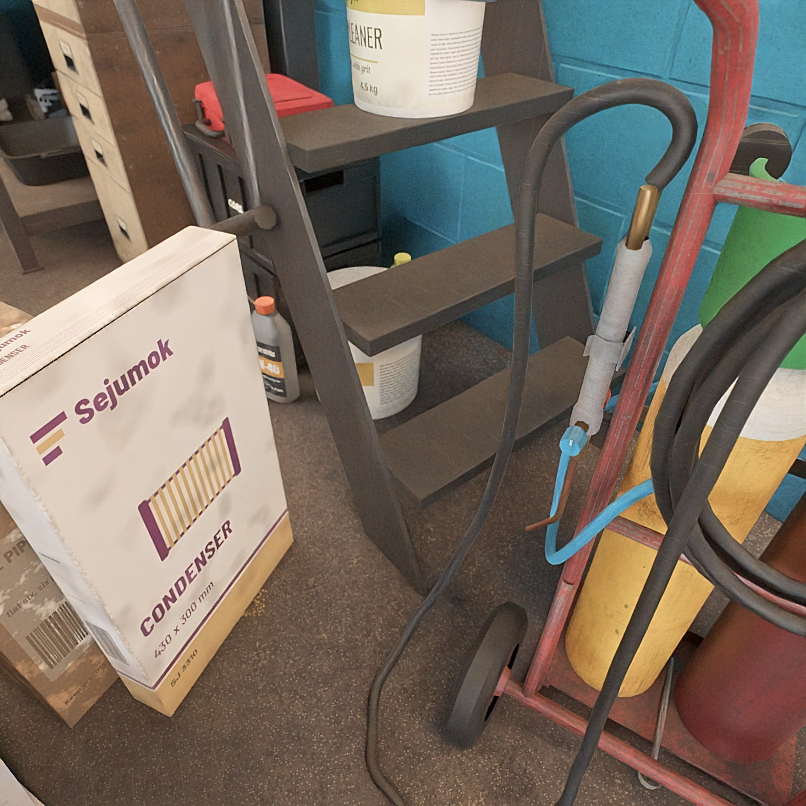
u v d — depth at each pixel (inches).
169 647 31.54
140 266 25.11
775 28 32.33
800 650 24.45
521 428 39.29
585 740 23.78
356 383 34.30
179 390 26.70
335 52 63.59
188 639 33.12
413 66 31.11
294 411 53.72
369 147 30.94
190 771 31.57
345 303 34.62
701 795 27.00
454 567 31.43
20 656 28.35
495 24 41.26
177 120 38.74
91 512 23.70
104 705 34.13
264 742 32.66
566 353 45.79
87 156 66.99
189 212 62.94
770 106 34.11
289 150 30.12
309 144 29.42
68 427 21.53
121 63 52.21
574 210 42.55
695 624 38.06
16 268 74.22
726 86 13.16
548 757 32.14
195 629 33.52
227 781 31.22
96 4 48.98
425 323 33.88
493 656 28.44
